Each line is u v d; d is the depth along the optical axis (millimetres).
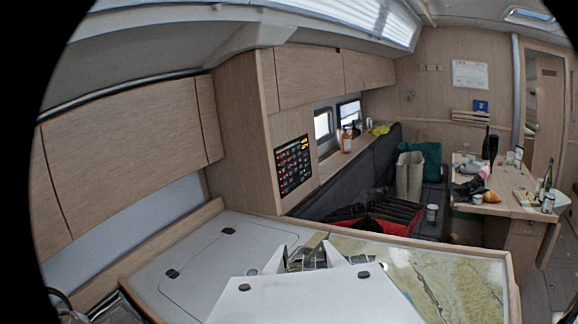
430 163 2207
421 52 2362
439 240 1574
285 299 103
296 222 973
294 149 1085
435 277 646
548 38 1383
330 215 976
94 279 580
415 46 2352
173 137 785
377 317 82
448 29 2104
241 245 884
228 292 112
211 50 730
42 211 367
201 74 913
